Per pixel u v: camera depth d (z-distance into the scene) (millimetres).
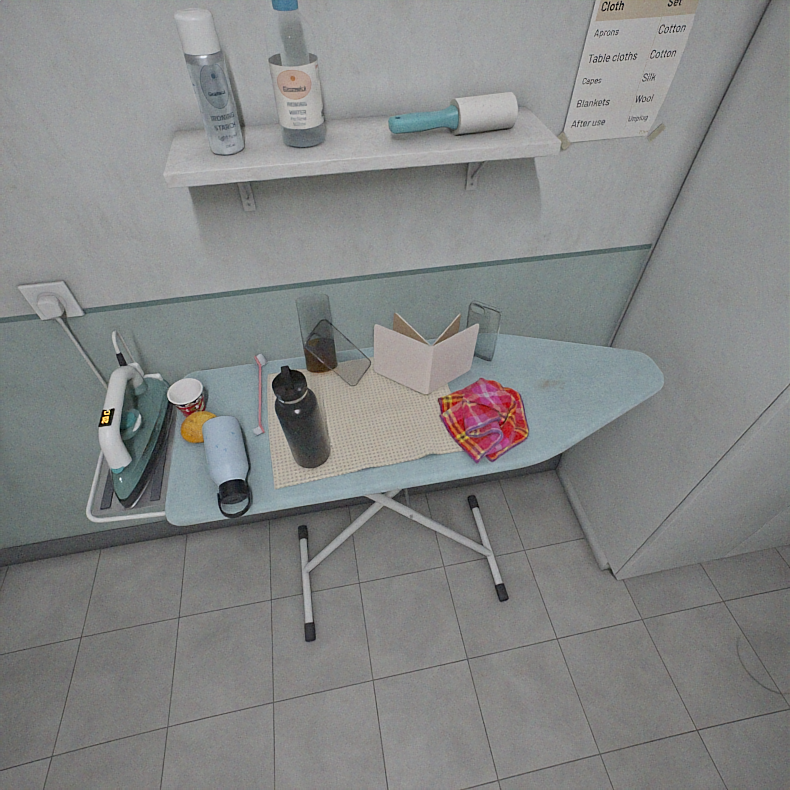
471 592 1642
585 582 1665
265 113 809
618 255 1190
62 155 797
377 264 1076
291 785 1307
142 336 1094
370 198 957
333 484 913
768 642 1546
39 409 1195
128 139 798
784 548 1748
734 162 930
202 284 1026
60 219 871
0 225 860
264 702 1430
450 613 1597
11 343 1041
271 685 1459
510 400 996
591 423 1010
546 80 856
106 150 804
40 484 1409
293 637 1547
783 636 1558
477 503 1831
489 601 1623
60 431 1265
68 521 1575
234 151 739
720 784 1319
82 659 1504
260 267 1024
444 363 1017
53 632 1555
